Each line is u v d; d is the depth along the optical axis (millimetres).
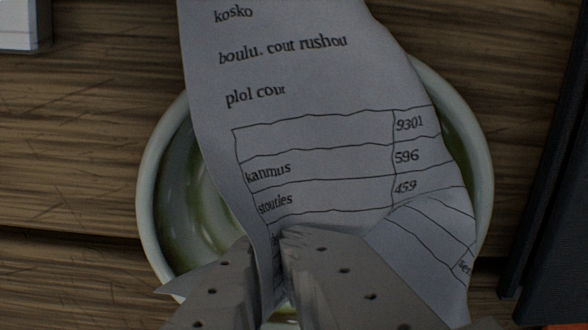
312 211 111
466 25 124
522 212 149
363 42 96
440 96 108
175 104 107
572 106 118
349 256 92
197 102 101
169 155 115
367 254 92
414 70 101
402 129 103
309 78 101
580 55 113
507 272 142
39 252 149
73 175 138
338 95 101
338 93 101
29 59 123
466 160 119
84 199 141
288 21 98
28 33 108
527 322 143
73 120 131
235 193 100
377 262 88
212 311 80
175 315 80
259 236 98
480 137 113
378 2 121
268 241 101
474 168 118
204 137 101
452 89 108
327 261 91
